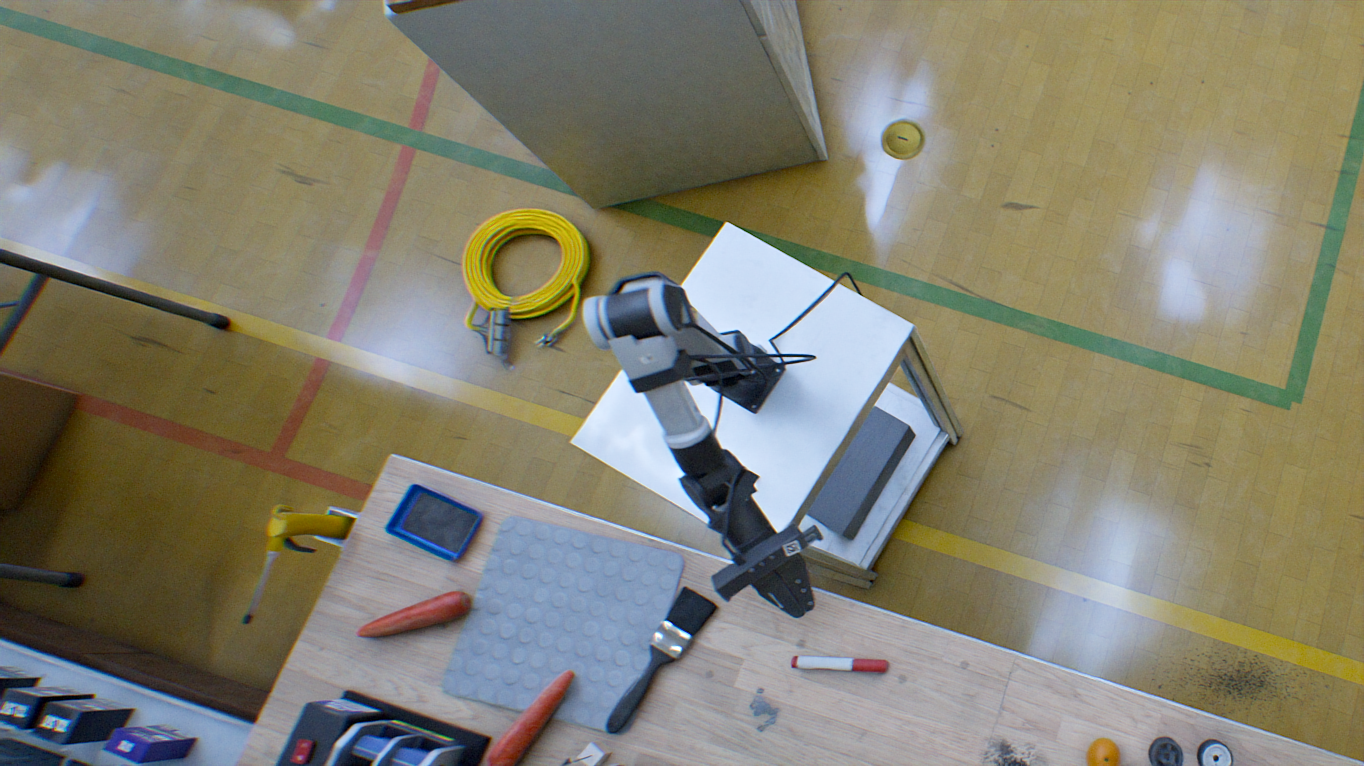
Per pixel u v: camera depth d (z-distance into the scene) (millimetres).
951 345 2321
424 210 2376
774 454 1443
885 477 2041
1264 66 2541
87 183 2372
